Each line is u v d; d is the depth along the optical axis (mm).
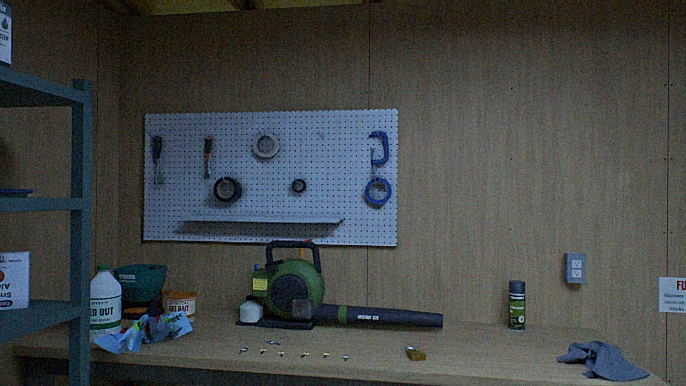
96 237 2145
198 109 2237
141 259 2279
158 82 2270
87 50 2076
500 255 2017
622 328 1940
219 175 2192
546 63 1992
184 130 2220
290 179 2138
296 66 2163
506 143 2016
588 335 1846
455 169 2049
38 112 1811
